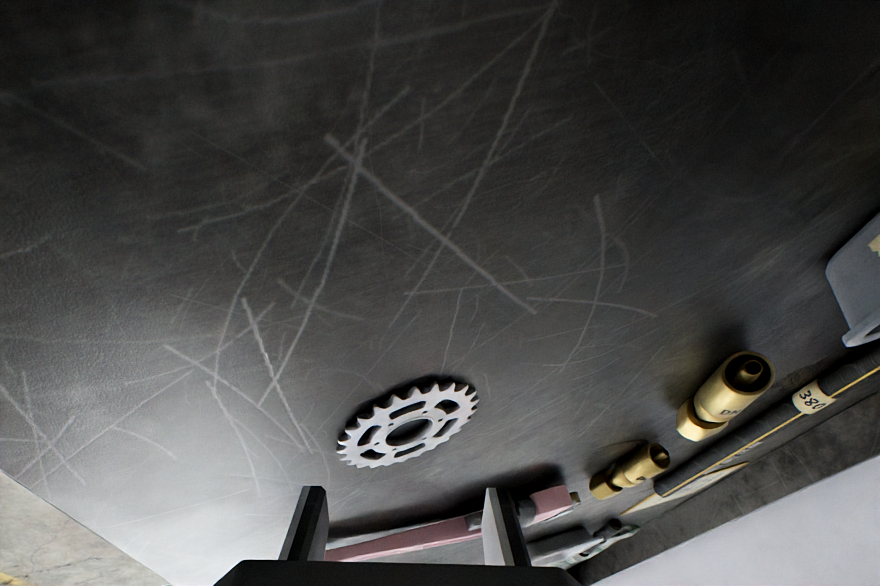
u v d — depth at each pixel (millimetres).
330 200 130
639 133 142
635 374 295
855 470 615
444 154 128
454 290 177
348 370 200
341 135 116
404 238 149
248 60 97
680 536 894
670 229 184
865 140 174
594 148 141
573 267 186
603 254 185
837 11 127
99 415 177
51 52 87
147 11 86
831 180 189
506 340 217
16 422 166
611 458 449
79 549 2431
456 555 634
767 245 215
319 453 257
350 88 107
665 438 447
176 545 308
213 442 216
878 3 129
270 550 375
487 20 104
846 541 651
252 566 152
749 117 149
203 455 223
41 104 93
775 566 759
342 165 122
